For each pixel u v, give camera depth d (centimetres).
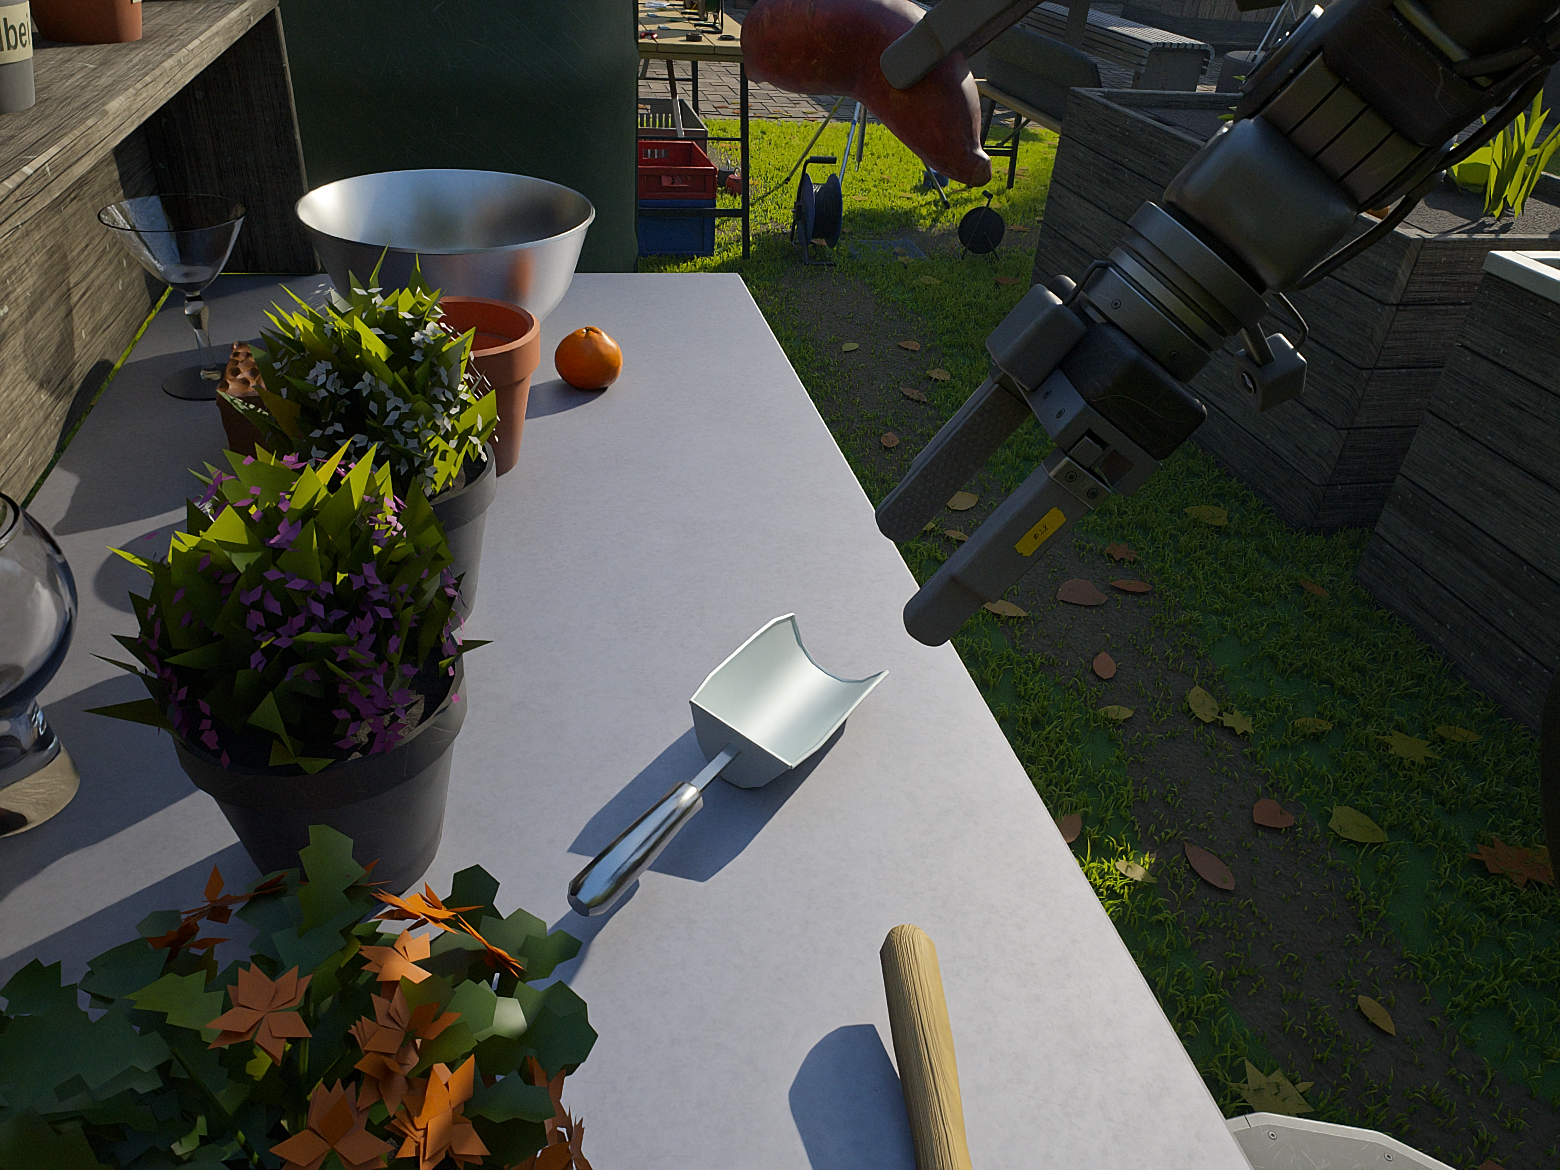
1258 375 50.3
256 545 40.9
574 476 85.5
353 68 140.0
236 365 82.6
